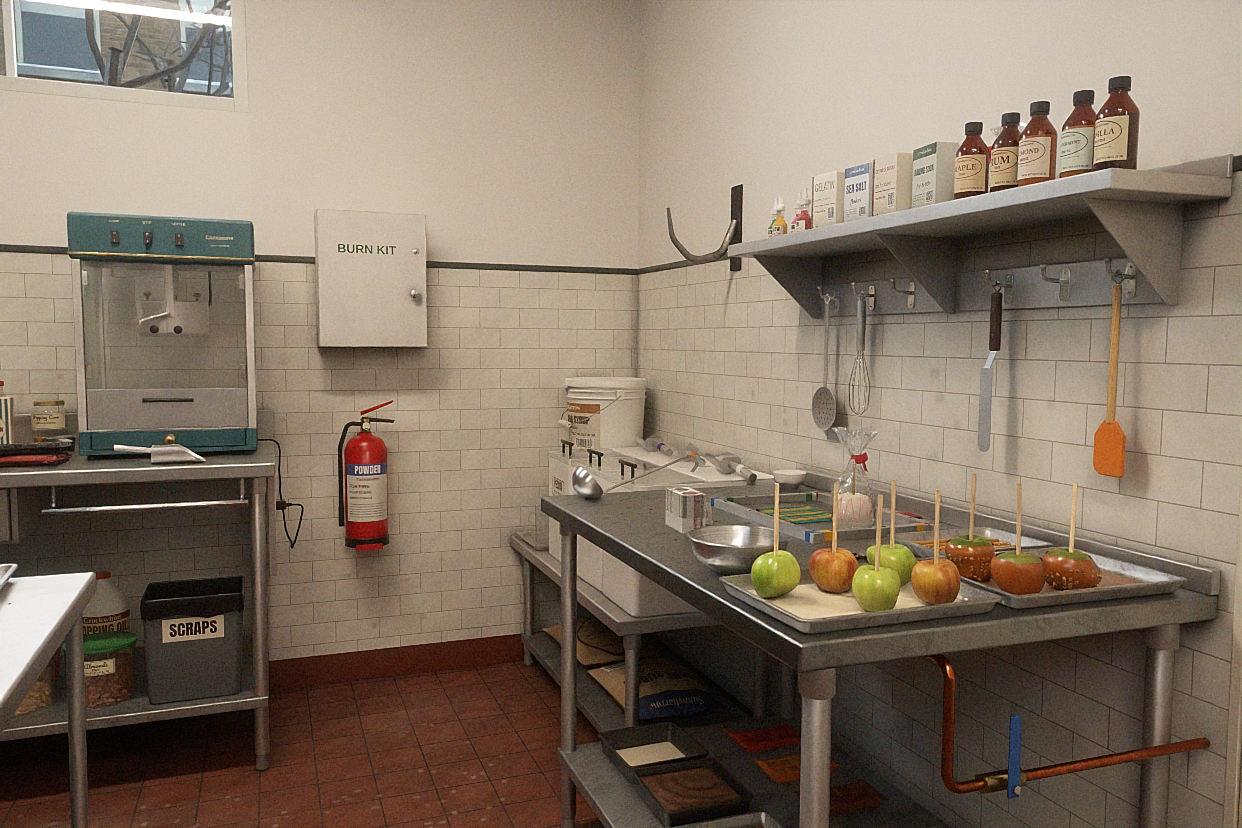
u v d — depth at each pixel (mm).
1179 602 1459
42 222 3024
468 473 3569
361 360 3399
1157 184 1403
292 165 3268
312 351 3338
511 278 3568
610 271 3700
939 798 2123
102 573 2988
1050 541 1776
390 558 3491
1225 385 1474
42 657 1201
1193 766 1542
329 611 3429
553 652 3440
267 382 3294
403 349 3448
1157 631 1501
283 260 3277
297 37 3243
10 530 2608
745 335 2920
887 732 2294
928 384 2122
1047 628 1370
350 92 3316
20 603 1393
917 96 2138
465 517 3578
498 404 3589
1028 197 1519
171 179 3141
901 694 2240
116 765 2798
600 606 2678
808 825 1297
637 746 2405
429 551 3540
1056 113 1770
